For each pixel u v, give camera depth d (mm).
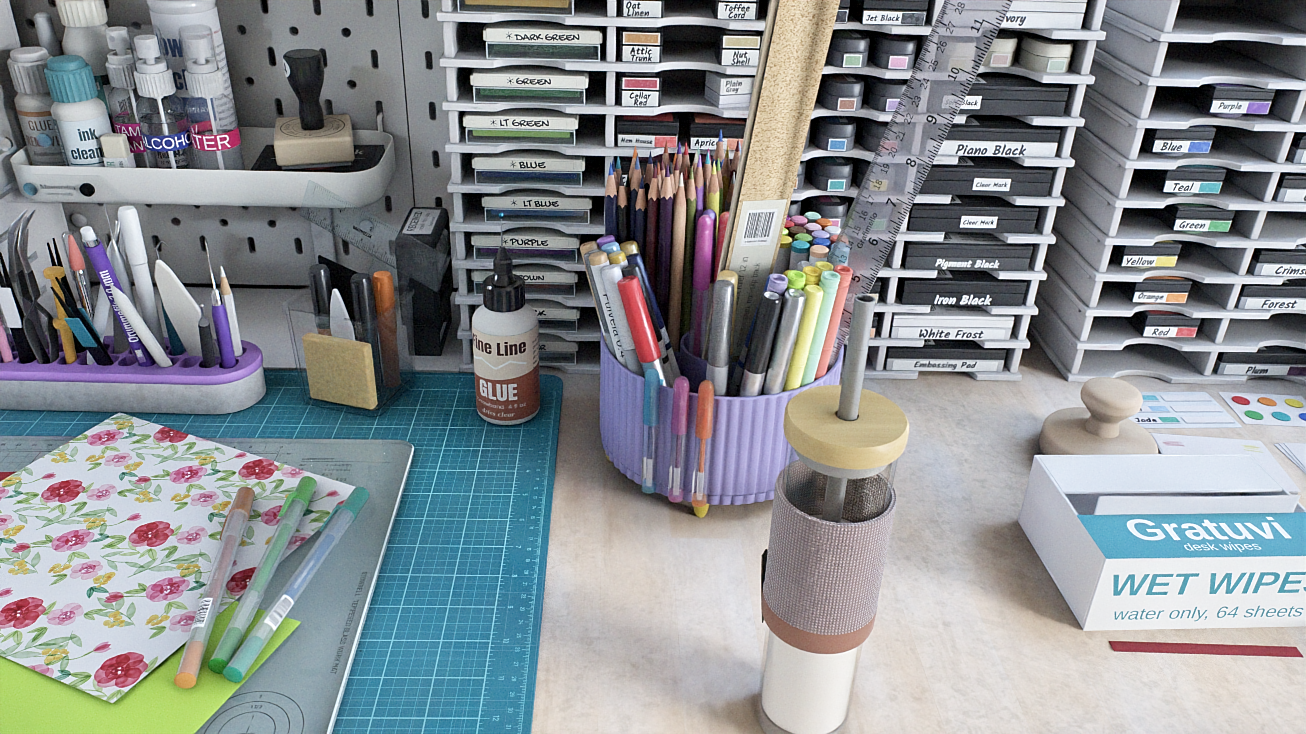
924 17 665
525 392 702
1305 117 721
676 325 650
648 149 701
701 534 620
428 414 722
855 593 428
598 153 700
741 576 588
